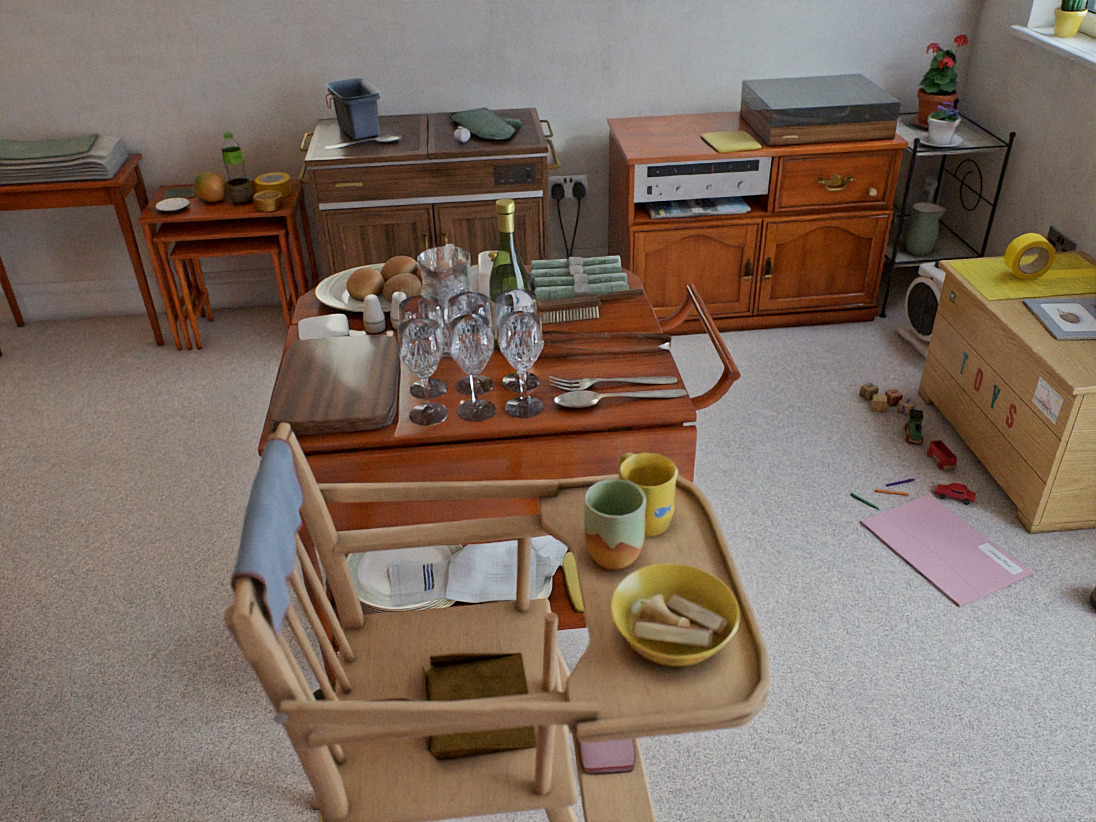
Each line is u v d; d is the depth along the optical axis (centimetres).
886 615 224.4
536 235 309.2
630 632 120.4
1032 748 193.5
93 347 341.0
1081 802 183.3
